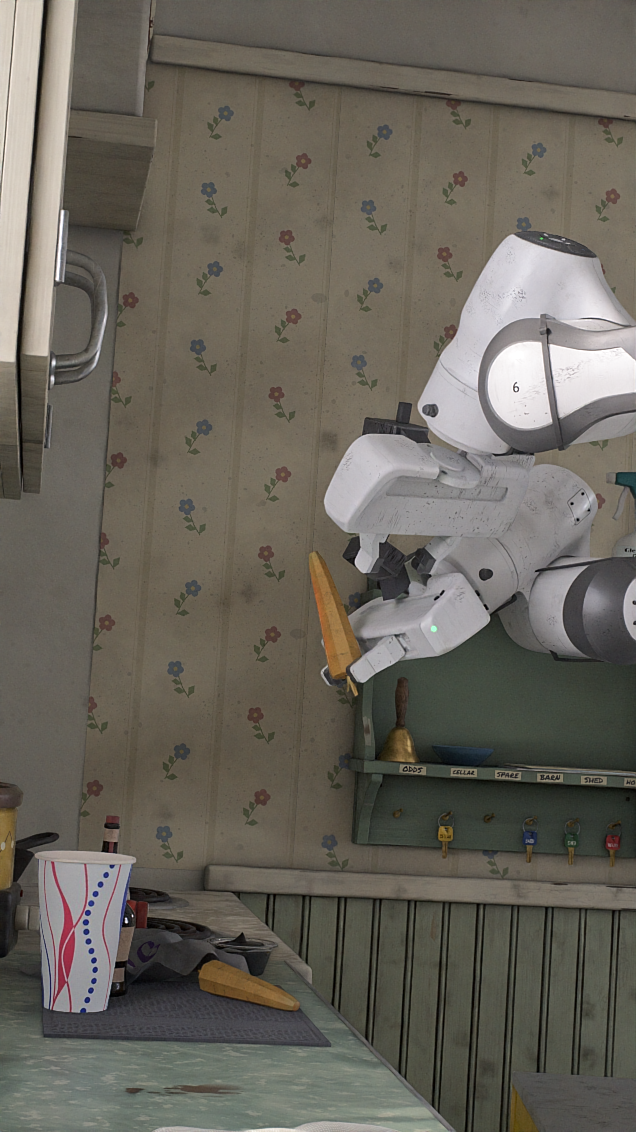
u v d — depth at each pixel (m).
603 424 1.314
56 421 2.748
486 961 2.787
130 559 2.750
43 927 1.521
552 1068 2.791
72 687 2.722
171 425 2.777
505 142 2.903
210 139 2.821
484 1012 2.780
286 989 1.728
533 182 2.906
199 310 2.798
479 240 2.883
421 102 2.884
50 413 1.916
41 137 1.154
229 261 2.812
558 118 2.921
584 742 2.837
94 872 1.506
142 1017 1.506
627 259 2.923
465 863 2.802
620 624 1.579
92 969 1.510
